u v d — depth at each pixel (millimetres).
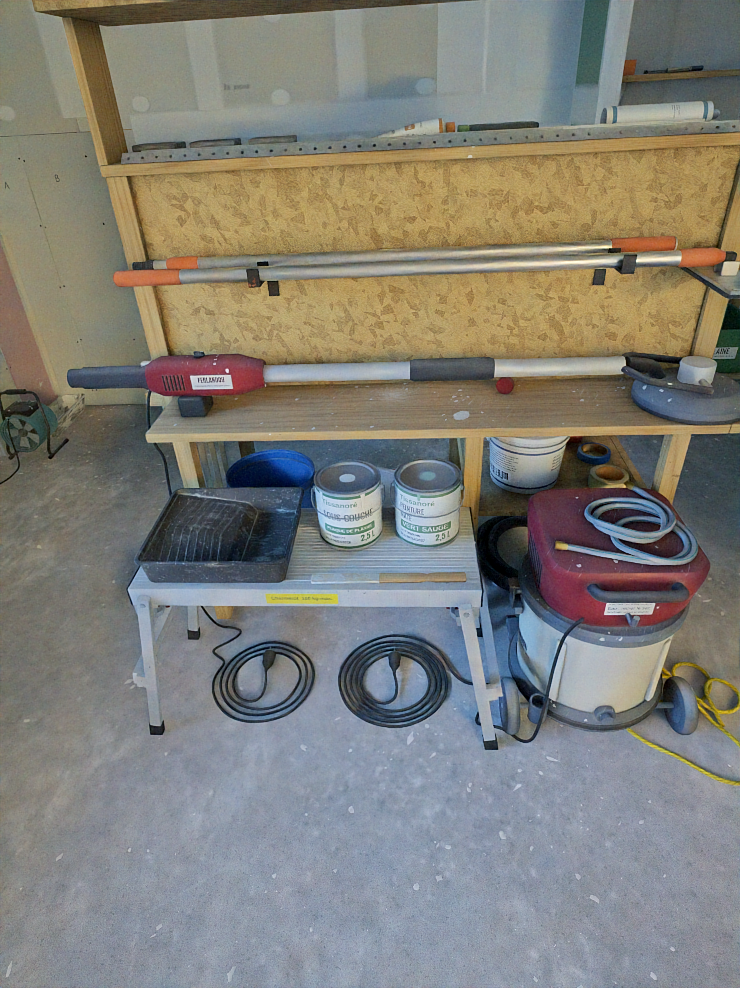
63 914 1263
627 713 1465
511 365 1287
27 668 1825
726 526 2224
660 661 1395
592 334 1394
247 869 1319
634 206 1245
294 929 1219
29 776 1529
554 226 1274
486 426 1273
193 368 1314
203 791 1472
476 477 1606
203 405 1361
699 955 1150
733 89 2481
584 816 1377
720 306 1329
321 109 2551
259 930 1221
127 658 1839
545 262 1168
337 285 1368
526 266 1173
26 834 1407
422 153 1198
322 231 1307
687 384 1217
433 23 2372
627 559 1264
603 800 1405
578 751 1511
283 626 1917
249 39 2435
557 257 1167
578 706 1469
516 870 1290
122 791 1483
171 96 2558
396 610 1951
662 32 2394
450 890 1264
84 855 1361
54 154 2706
